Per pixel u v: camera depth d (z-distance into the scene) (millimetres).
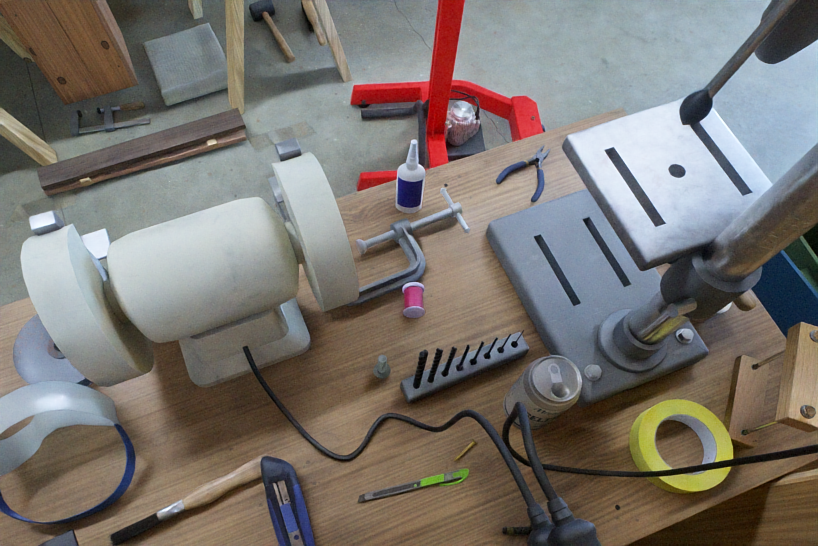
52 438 634
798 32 336
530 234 695
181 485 617
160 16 2099
